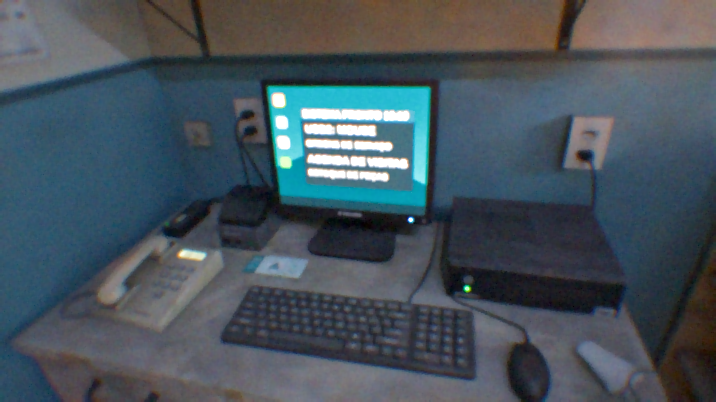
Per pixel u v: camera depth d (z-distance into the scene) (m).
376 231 0.966
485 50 0.852
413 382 0.609
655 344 1.086
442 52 0.875
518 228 0.810
